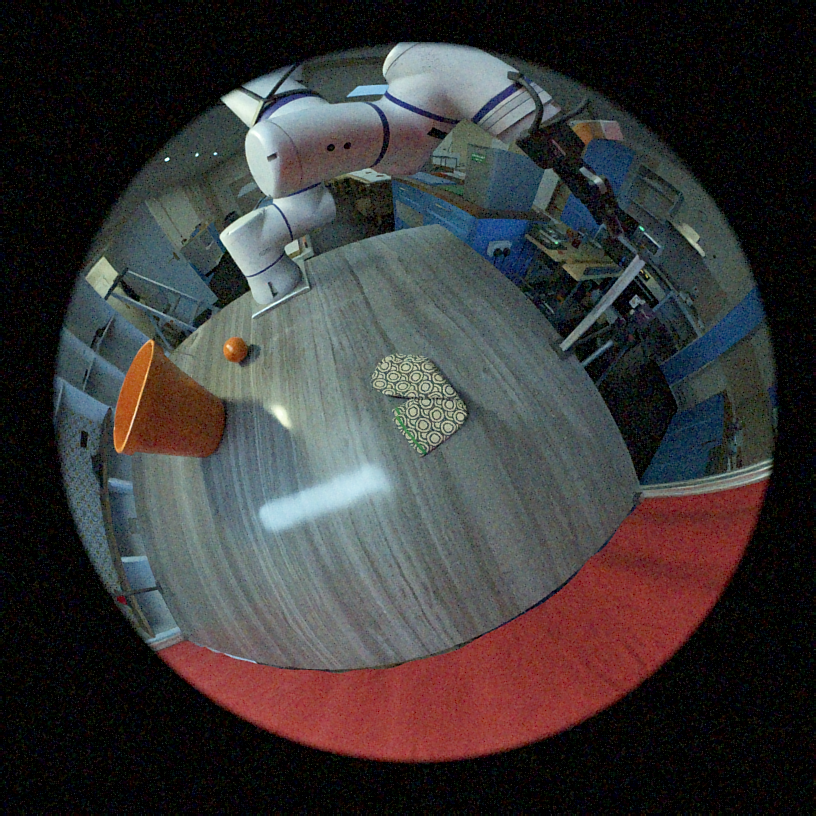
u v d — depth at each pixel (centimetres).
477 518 35.2
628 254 94.4
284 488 36.8
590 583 22.9
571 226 165.3
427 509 36.0
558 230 76.8
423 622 27.0
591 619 14.3
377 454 39.6
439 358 46.9
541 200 199.1
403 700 10.3
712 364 72.3
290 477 37.6
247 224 29.2
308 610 26.8
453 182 92.8
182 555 25.8
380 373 43.9
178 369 26.9
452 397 39.4
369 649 23.6
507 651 17.5
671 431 105.3
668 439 103.1
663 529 17.5
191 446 30.0
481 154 47.7
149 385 16.7
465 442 40.3
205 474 36.4
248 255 36.7
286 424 41.6
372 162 12.6
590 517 33.3
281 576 29.5
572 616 18.1
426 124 8.6
